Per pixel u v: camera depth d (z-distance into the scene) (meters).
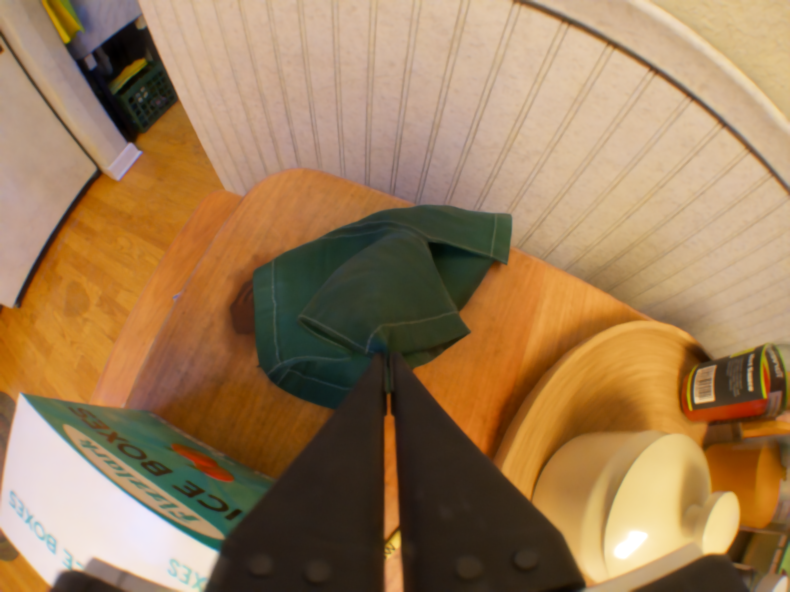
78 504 0.076
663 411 0.205
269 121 0.524
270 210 0.268
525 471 0.186
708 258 0.364
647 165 0.311
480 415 0.226
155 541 0.078
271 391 0.220
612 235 0.444
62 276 0.963
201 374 0.218
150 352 0.219
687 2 0.134
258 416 0.213
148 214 1.087
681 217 0.341
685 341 0.221
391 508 0.200
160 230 1.067
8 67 0.410
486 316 0.252
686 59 0.173
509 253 0.272
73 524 0.072
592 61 0.242
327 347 0.220
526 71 0.290
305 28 0.329
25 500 0.069
